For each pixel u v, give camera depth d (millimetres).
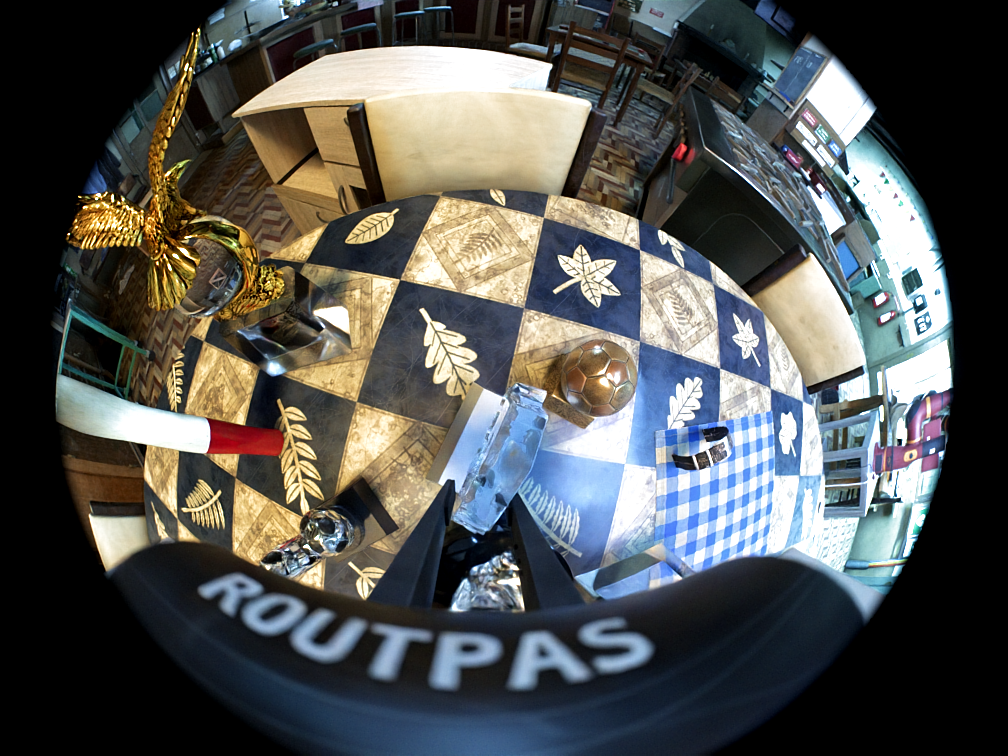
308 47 785
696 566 269
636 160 1624
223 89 870
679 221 654
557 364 318
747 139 554
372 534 229
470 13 1715
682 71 1524
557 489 290
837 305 260
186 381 258
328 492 260
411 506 269
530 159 350
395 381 303
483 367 318
